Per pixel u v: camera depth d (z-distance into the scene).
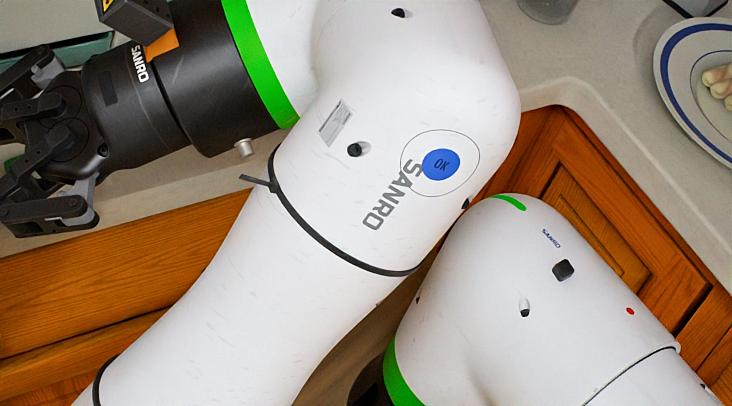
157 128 0.969
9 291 1.287
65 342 1.426
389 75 0.833
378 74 0.837
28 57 1.027
